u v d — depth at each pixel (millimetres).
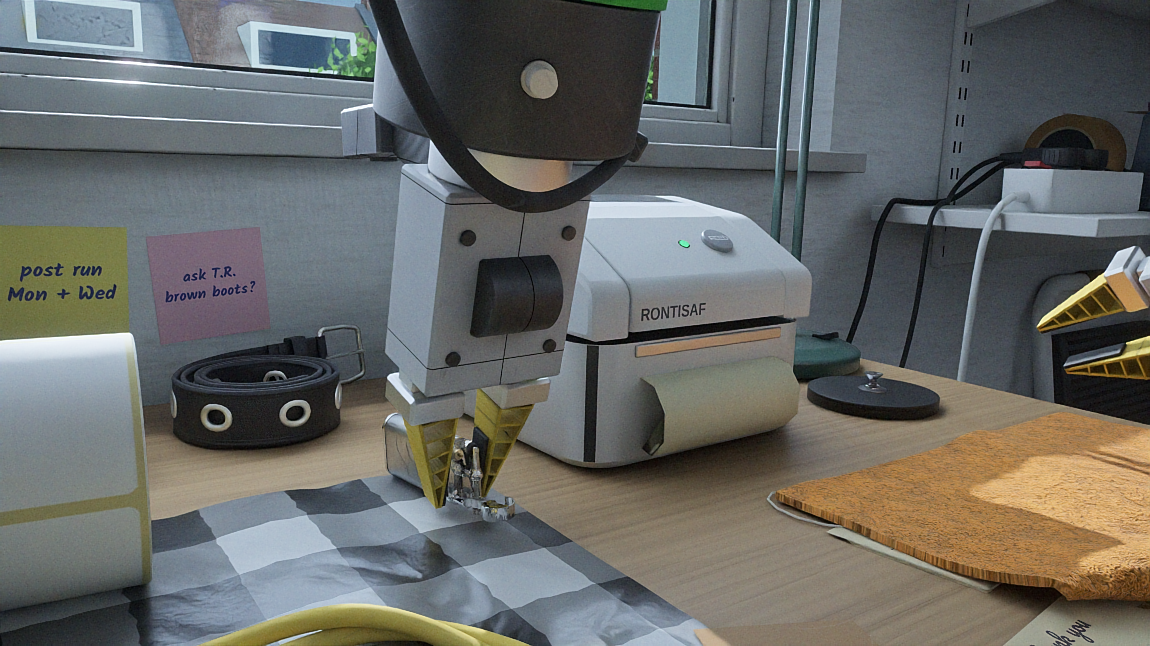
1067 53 1190
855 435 529
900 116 1008
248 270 620
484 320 325
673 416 437
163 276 589
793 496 411
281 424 477
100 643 278
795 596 326
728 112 999
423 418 349
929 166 1055
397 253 344
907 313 1078
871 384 604
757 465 470
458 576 330
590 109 287
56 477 267
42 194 543
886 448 506
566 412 447
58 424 271
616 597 318
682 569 345
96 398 279
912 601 324
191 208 593
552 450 460
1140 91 1324
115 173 564
